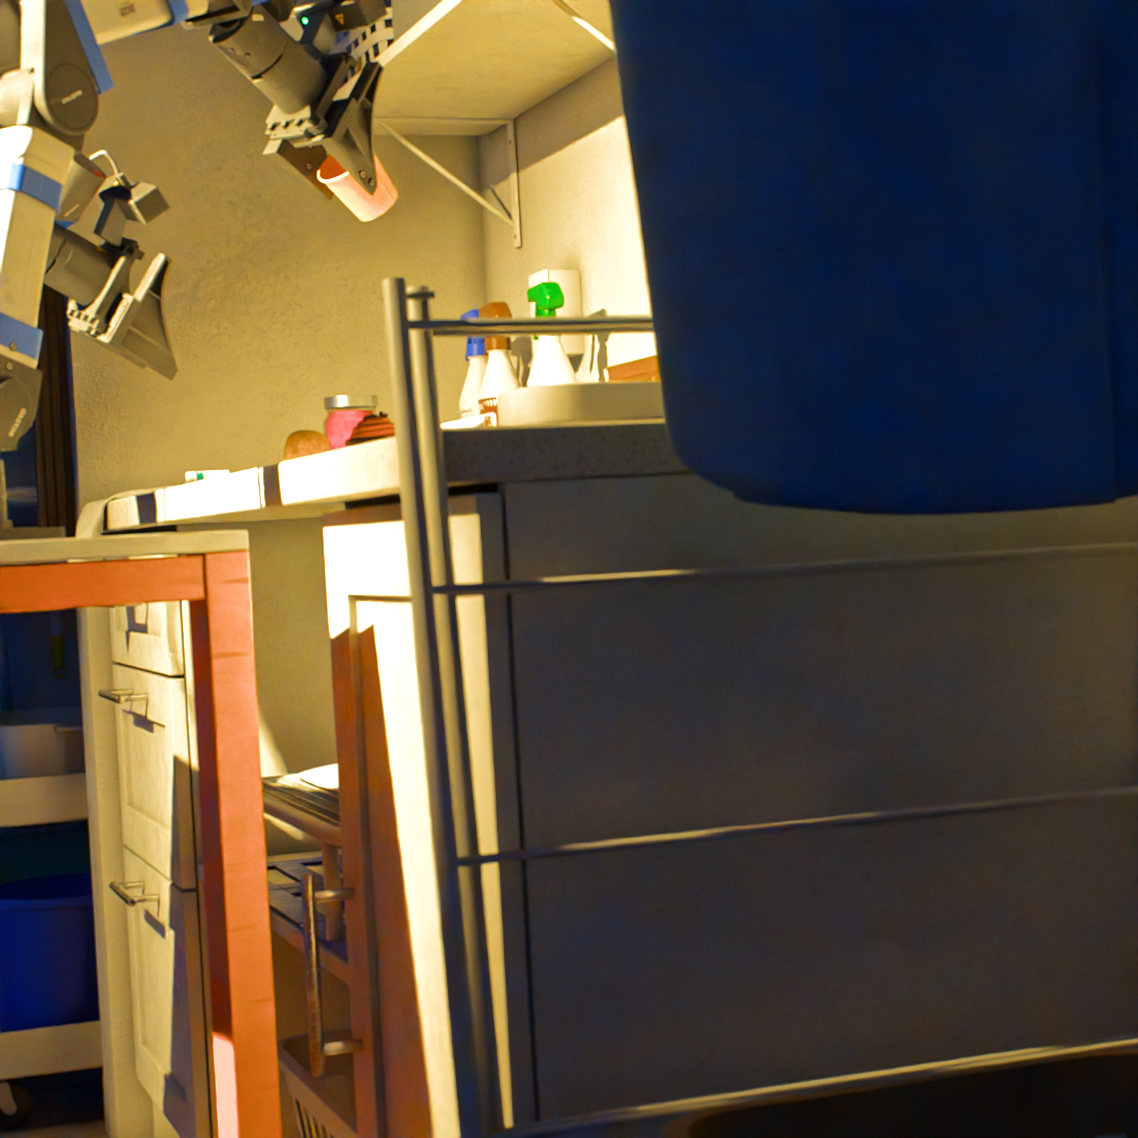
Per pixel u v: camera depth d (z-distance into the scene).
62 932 3.355
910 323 1.372
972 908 1.601
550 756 1.493
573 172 2.972
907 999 1.583
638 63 1.365
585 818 1.502
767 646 1.547
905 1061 1.583
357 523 1.785
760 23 1.334
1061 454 1.380
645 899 1.516
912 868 1.585
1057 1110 1.389
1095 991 1.635
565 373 2.807
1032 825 1.618
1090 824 1.634
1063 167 1.384
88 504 3.002
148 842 2.937
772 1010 1.548
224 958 1.739
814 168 1.341
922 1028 1.587
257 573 2.733
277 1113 1.755
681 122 1.349
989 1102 1.374
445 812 1.393
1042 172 1.385
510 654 1.490
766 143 1.335
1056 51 1.386
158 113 3.194
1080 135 1.387
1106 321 1.437
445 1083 1.663
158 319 2.154
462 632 1.526
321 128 2.100
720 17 1.336
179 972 2.756
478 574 1.484
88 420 3.160
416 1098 1.745
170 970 2.874
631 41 1.367
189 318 3.208
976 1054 1.602
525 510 1.488
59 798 3.313
